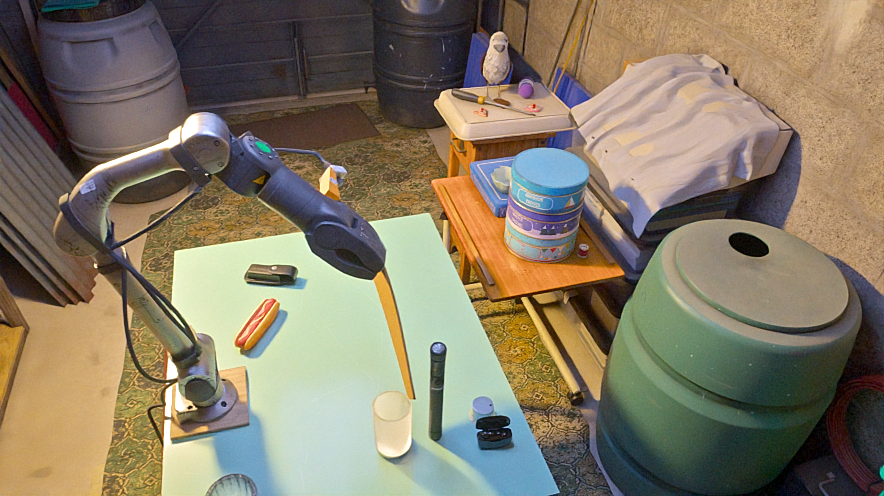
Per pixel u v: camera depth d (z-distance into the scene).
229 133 0.889
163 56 2.761
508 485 1.076
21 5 3.162
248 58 3.784
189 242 2.817
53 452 1.972
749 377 1.388
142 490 1.875
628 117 1.895
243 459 1.102
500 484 1.077
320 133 3.618
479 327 1.369
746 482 1.610
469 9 3.349
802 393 1.403
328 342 1.325
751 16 1.796
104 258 0.922
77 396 2.147
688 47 2.093
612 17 2.514
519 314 2.509
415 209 3.056
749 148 1.667
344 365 1.277
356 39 3.898
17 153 2.372
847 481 1.625
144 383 2.193
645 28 2.310
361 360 1.288
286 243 1.582
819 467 1.658
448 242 2.190
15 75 3.023
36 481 1.891
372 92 4.086
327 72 3.981
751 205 1.927
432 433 1.128
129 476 1.910
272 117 3.772
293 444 1.129
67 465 1.938
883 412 1.569
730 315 1.391
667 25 2.181
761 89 1.808
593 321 2.279
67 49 2.542
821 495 1.593
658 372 1.550
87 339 2.355
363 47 3.943
